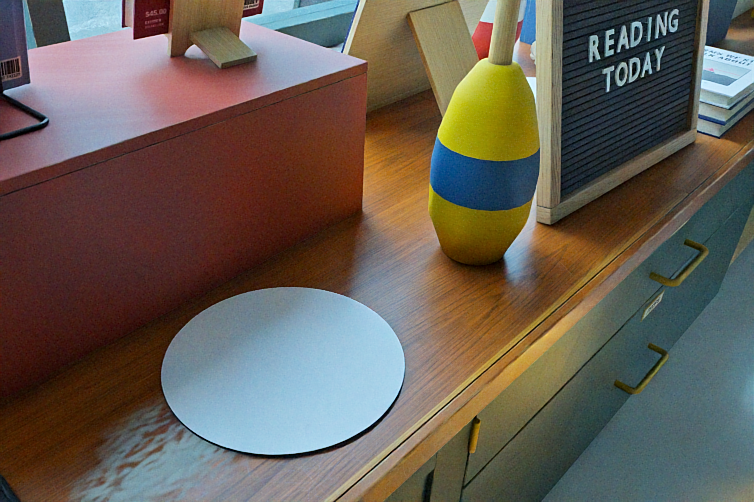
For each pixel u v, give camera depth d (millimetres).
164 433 557
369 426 569
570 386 910
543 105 791
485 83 668
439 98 1018
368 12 927
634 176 978
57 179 537
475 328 684
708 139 1099
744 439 1304
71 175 544
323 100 731
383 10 949
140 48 764
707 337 1551
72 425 560
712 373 1453
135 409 577
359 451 550
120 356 629
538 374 783
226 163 663
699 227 1109
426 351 652
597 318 873
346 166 807
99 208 576
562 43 782
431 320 691
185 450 542
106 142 564
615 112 902
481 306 713
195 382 600
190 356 627
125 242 610
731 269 1784
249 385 600
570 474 1219
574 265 784
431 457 640
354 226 833
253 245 739
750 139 1106
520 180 699
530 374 761
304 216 785
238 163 675
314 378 611
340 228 828
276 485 520
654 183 963
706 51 1253
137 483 516
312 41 1364
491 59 672
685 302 1287
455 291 733
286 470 532
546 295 734
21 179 515
